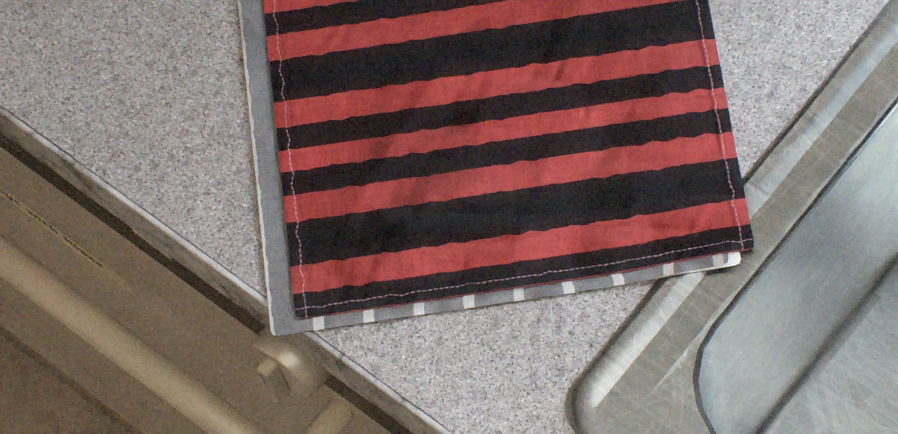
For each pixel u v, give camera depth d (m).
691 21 1.365
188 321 1.646
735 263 1.300
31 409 2.303
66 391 2.307
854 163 1.329
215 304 1.548
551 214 1.325
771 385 1.434
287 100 1.367
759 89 1.348
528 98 1.354
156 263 1.569
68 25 1.402
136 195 1.355
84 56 1.393
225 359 1.663
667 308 1.297
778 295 1.349
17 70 1.393
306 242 1.331
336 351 1.308
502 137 1.346
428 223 1.329
